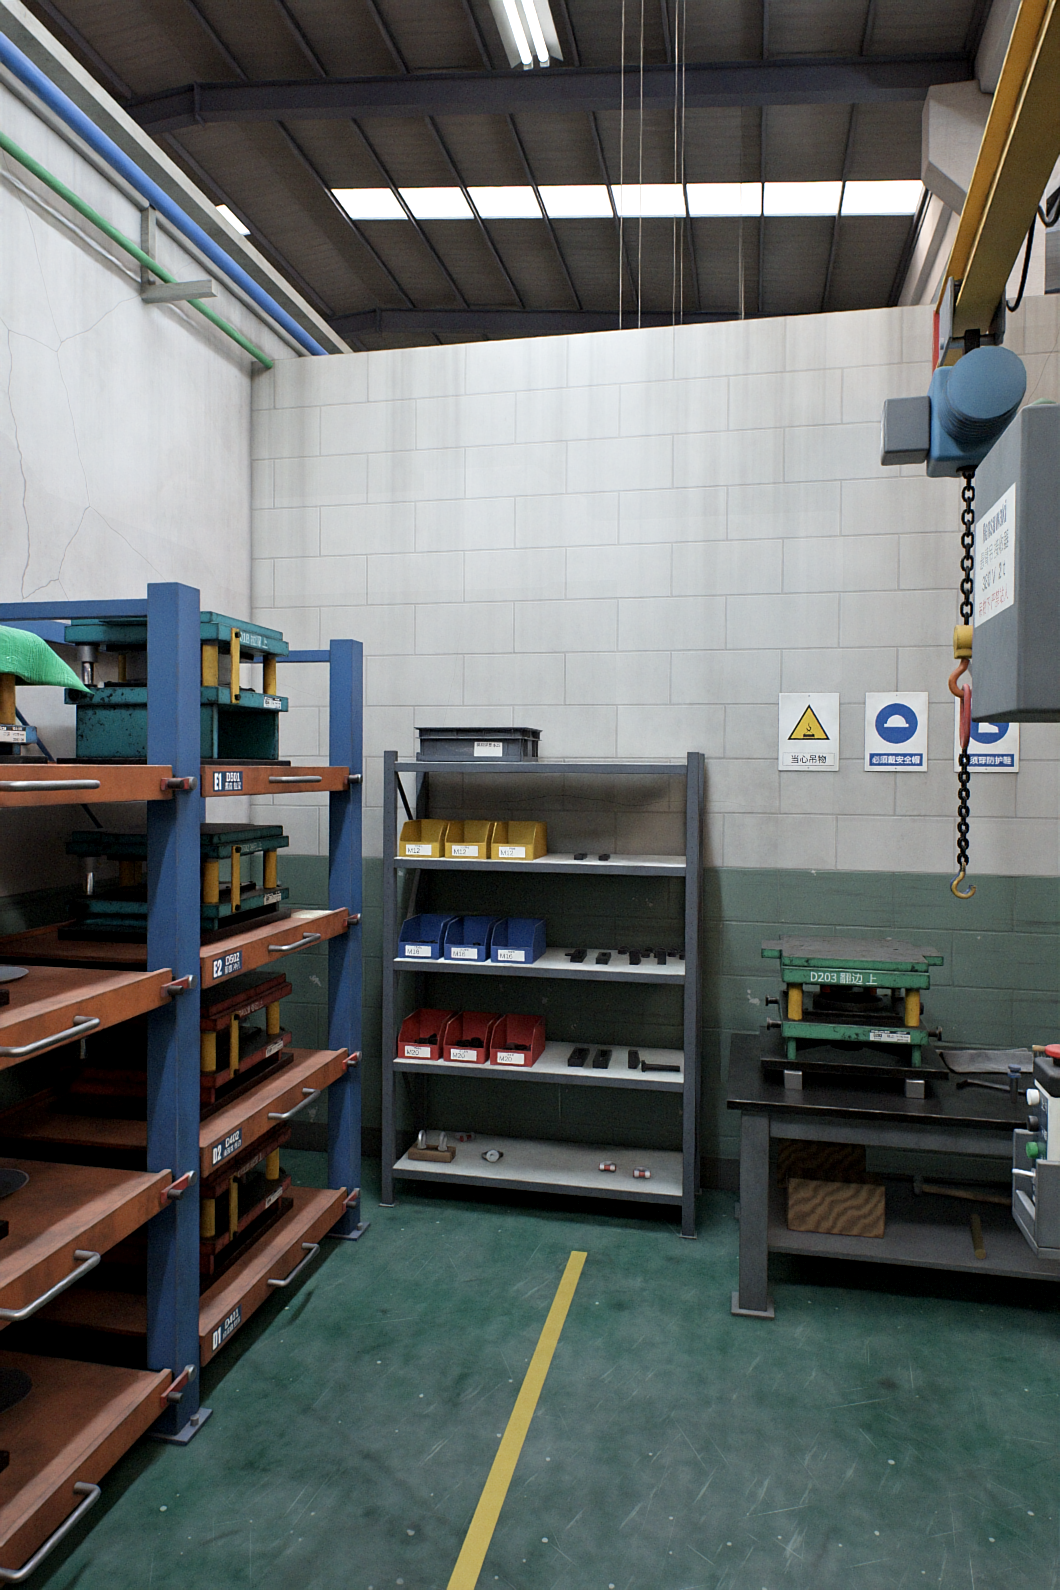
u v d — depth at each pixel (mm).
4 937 2681
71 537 3064
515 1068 3543
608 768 3439
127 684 2822
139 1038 2828
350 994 3363
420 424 3996
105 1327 2533
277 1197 3067
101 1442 2085
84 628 2776
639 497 3819
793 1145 3381
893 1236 3056
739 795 3759
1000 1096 2965
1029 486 992
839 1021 3024
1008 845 3565
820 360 3672
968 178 10747
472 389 3949
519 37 3146
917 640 3618
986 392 2673
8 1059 1809
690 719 3792
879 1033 2960
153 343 3470
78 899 2807
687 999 3395
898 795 3640
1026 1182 1142
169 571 3581
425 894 3966
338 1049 3374
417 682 4017
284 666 4136
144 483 3428
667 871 3403
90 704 2790
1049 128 2062
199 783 2425
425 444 3993
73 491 3071
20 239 2837
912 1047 2964
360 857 3433
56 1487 1952
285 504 4123
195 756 2406
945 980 3617
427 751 3645
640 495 3818
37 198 2903
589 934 3887
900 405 2945
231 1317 2605
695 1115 3411
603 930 3875
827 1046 3191
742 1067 3233
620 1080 3448
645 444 3811
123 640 2753
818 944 3237
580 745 3882
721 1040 3787
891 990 3320
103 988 2158
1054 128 2062
